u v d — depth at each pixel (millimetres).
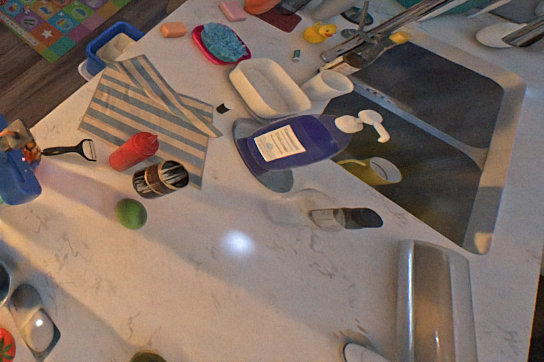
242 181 629
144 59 825
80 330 495
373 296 512
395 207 593
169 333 490
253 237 568
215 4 950
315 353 472
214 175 638
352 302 508
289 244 560
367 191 611
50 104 1782
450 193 682
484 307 500
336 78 711
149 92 753
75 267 547
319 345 477
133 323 499
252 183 626
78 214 599
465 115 817
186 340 485
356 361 446
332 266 538
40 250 564
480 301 505
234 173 639
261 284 525
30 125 1704
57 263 551
